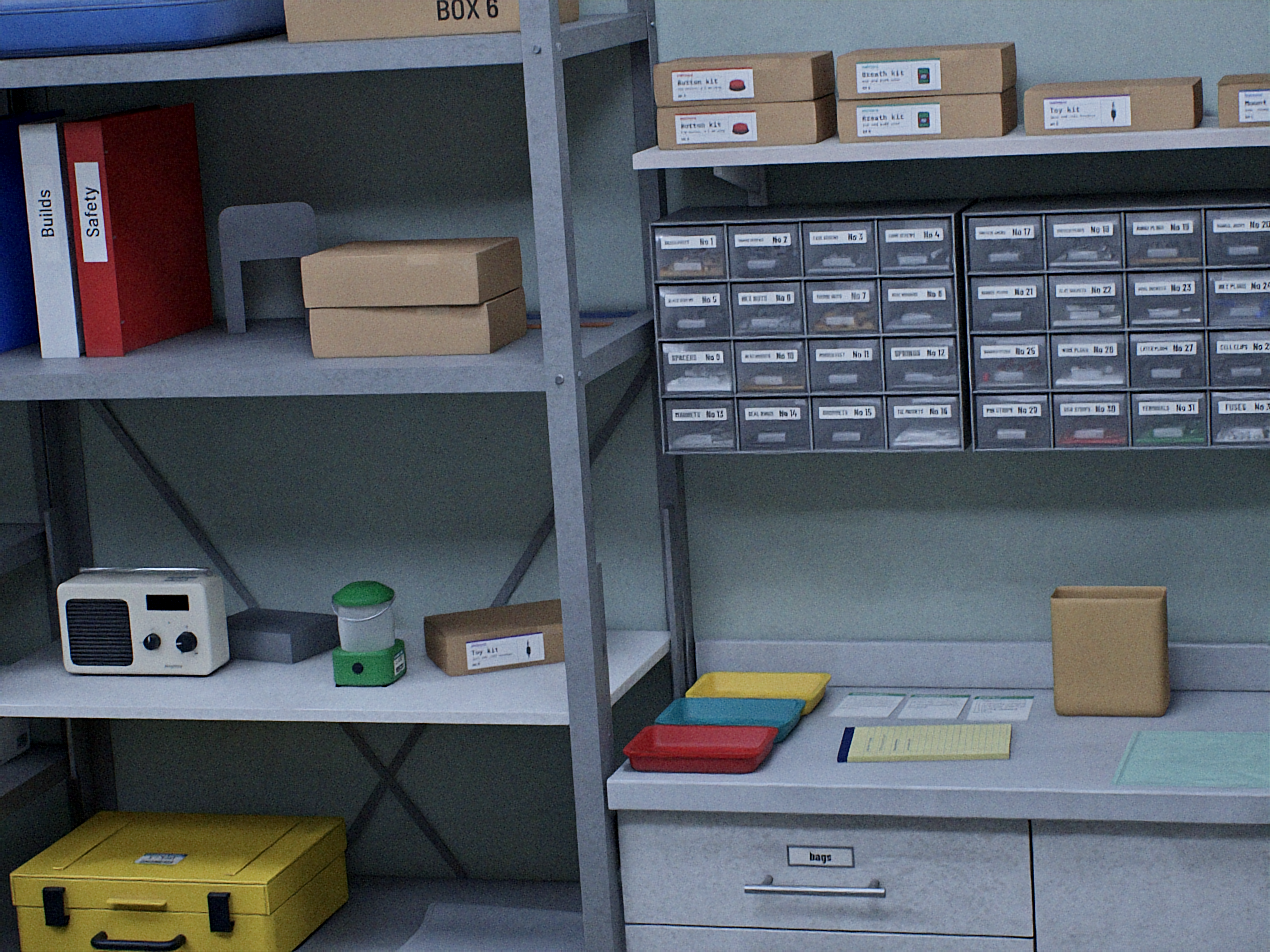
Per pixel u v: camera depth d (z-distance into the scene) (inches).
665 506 156.01
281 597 165.53
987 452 153.15
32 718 171.28
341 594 151.21
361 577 163.99
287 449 163.67
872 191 152.10
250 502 164.90
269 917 152.57
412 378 142.21
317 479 163.54
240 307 156.96
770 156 144.19
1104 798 136.99
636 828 144.83
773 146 145.37
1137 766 140.07
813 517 156.34
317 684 152.50
